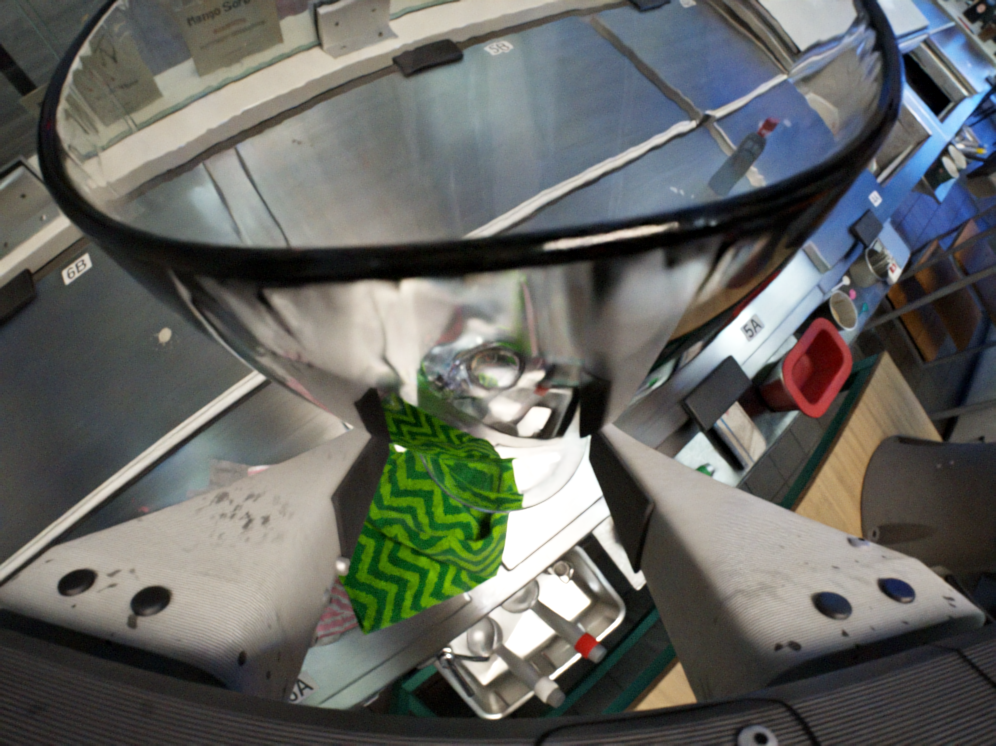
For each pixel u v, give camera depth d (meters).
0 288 0.402
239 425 0.433
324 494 0.067
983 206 2.450
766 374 0.696
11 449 0.372
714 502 0.066
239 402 0.438
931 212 2.205
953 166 0.996
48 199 0.425
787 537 0.055
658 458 0.086
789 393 0.582
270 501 0.061
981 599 0.791
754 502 0.066
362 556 0.373
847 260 0.678
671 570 0.060
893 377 0.610
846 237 0.656
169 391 0.427
